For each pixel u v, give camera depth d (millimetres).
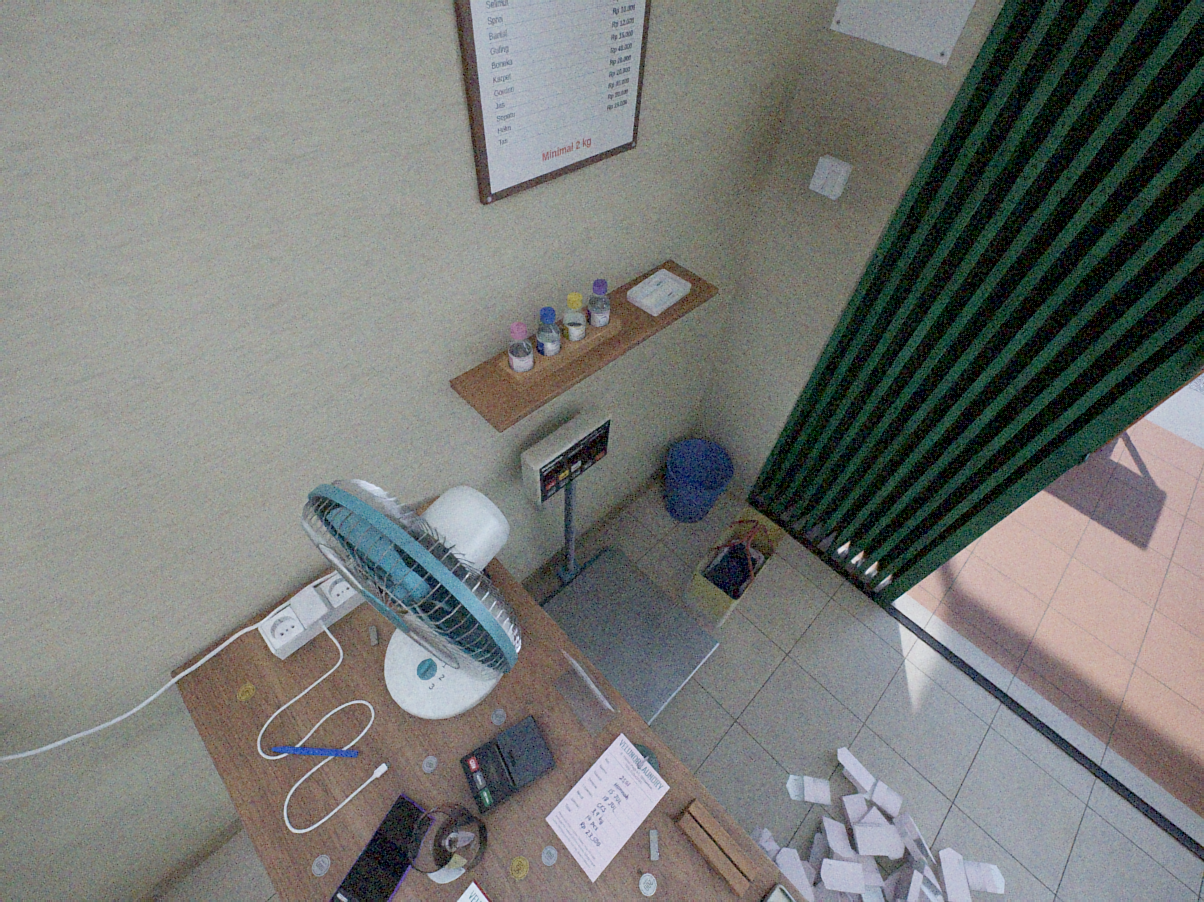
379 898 726
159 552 752
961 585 2030
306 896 730
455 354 933
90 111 449
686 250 1277
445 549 684
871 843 1444
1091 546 2175
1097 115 994
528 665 934
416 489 1089
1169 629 1973
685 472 2171
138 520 700
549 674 927
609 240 1046
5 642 672
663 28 825
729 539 2074
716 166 1154
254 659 911
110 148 471
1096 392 1116
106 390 583
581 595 1816
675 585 1956
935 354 1317
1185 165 862
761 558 1976
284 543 915
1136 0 896
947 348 1291
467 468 1175
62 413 566
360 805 796
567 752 856
